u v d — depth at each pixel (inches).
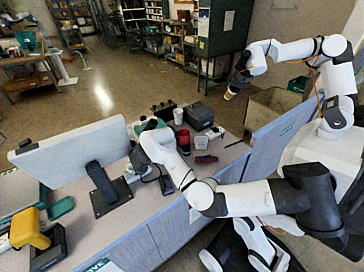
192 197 18.20
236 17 113.39
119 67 200.09
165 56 213.65
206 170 36.17
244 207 16.76
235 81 33.12
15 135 103.77
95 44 303.76
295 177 15.28
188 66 177.59
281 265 40.32
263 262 41.16
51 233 26.37
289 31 105.47
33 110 126.84
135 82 163.64
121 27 329.37
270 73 126.10
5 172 35.31
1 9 379.17
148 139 21.57
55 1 343.22
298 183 15.27
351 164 16.41
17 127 110.29
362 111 22.14
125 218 28.74
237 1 107.19
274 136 46.47
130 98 137.98
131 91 148.20
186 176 20.11
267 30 116.00
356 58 51.43
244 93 139.81
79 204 30.90
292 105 90.64
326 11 88.20
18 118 118.72
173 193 32.15
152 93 144.10
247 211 16.78
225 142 42.86
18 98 143.09
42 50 143.47
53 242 24.94
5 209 27.84
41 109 127.70
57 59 153.34
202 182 18.17
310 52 25.13
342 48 23.00
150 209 29.84
